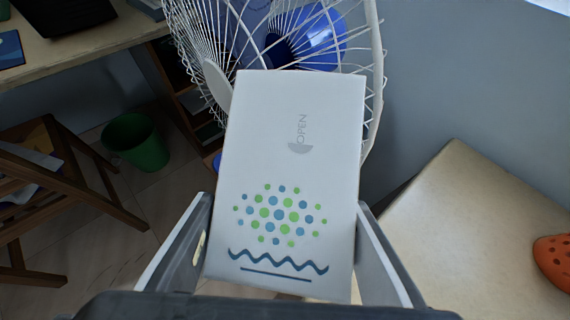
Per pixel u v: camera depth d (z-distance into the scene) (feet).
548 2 0.890
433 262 0.964
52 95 3.264
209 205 0.348
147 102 4.349
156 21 1.891
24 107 3.144
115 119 3.379
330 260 0.320
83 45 1.696
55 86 3.214
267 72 0.373
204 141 3.726
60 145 2.397
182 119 2.959
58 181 1.937
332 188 0.333
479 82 1.151
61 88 3.276
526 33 0.935
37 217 2.107
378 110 0.607
